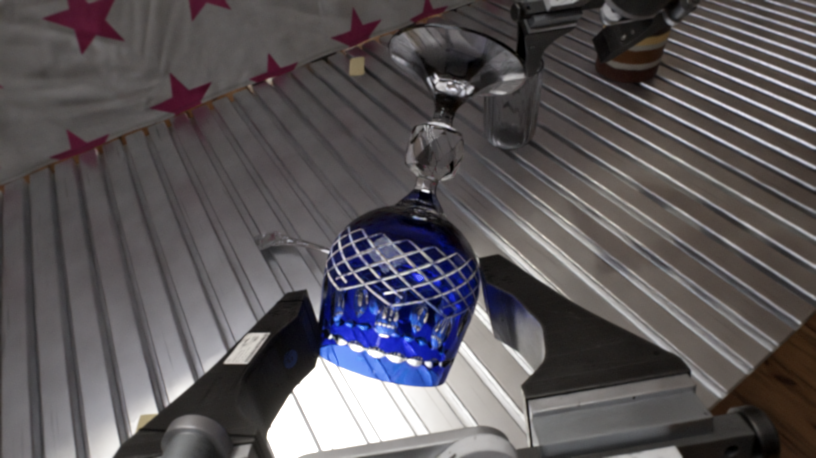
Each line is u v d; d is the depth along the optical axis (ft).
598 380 0.379
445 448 0.311
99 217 1.827
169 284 1.605
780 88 1.951
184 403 0.457
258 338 0.537
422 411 1.180
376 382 1.245
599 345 0.415
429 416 1.169
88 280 1.603
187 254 1.639
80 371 1.358
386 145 1.949
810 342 3.569
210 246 1.654
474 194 1.696
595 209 1.587
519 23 1.189
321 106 2.269
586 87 2.094
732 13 2.444
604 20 1.065
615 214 1.562
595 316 0.453
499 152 1.844
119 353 1.387
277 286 1.501
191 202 1.830
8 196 1.989
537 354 0.492
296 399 1.276
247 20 2.218
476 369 1.283
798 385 3.360
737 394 3.369
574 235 1.558
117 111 2.153
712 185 1.639
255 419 0.482
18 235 1.805
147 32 2.023
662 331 1.259
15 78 1.851
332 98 2.248
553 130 1.908
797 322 1.237
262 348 0.519
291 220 1.702
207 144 2.163
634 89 2.047
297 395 1.284
